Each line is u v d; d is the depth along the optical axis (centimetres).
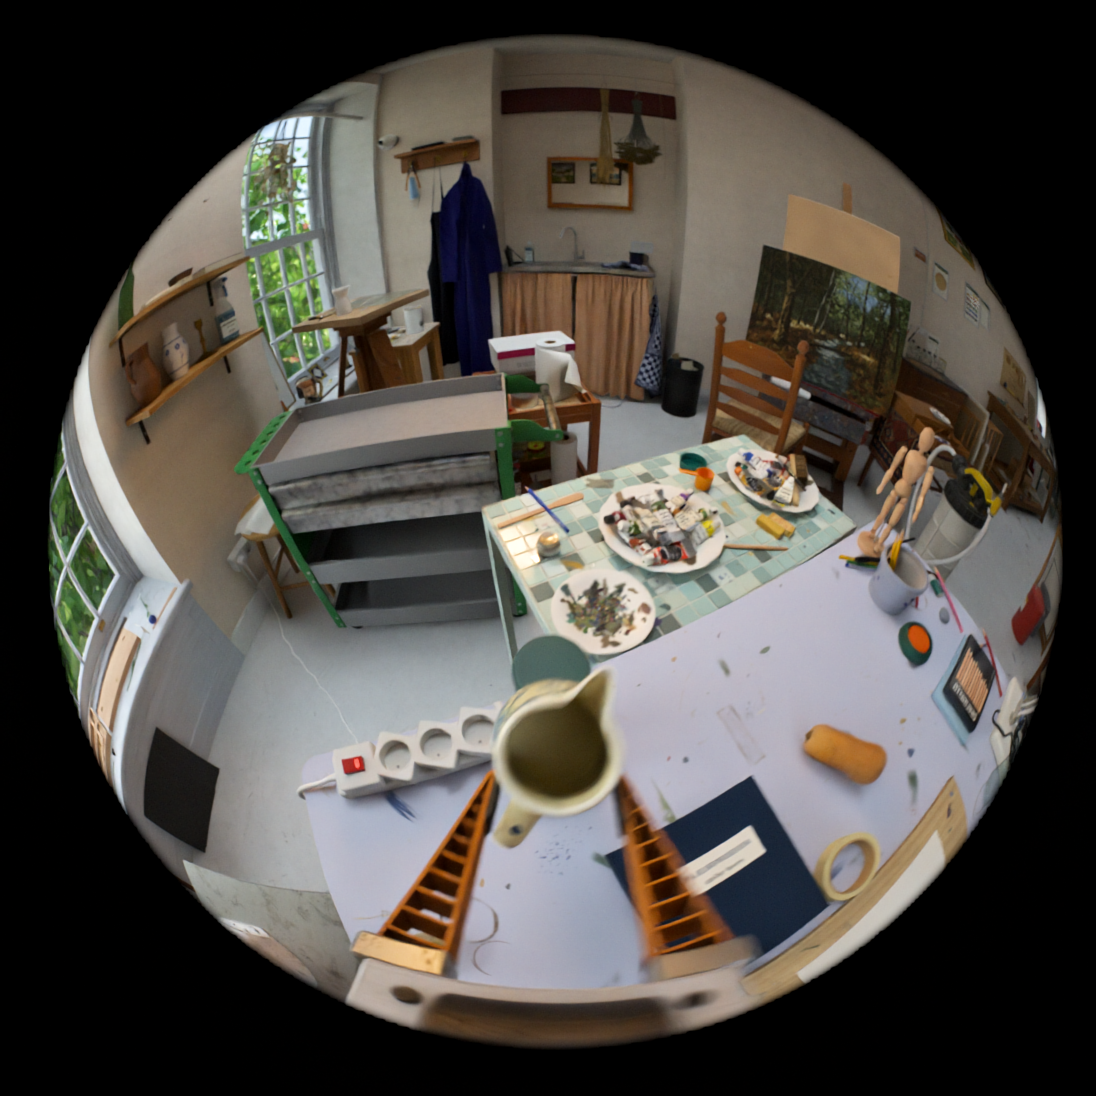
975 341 168.4
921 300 171.4
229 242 82.8
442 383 112.6
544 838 36.7
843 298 150.6
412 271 218.2
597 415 152.3
